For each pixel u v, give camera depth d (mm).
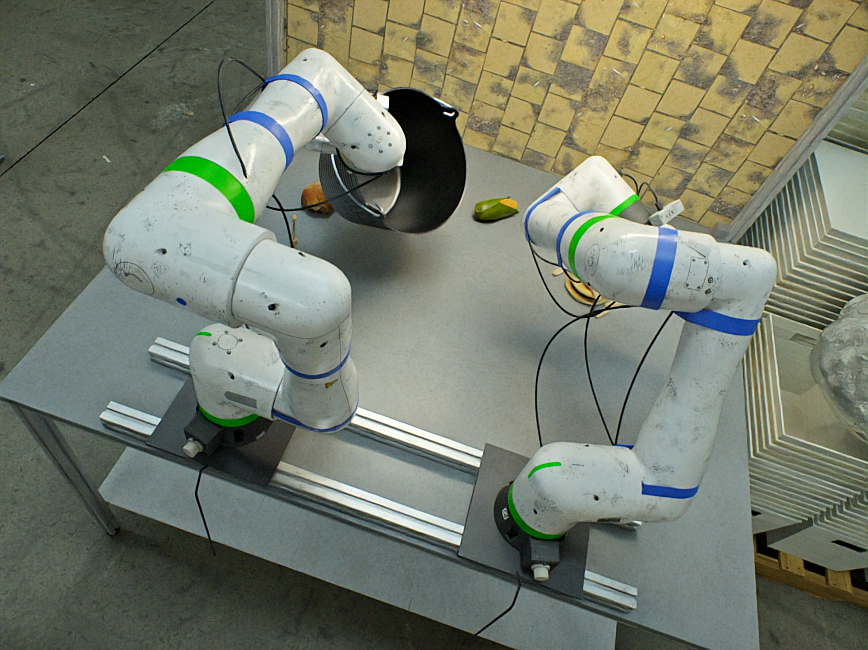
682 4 1536
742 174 1830
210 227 679
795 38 1524
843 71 1550
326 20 1826
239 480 1209
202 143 776
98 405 1245
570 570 1183
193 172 729
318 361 768
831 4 1451
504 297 1639
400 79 1905
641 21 1592
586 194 1279
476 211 1768
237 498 1854
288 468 1202
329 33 1855
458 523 1243
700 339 967
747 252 924
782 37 1530
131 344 1342
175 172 727
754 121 1704
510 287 1666
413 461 1305
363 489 1247
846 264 1791
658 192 1954
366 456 1292
